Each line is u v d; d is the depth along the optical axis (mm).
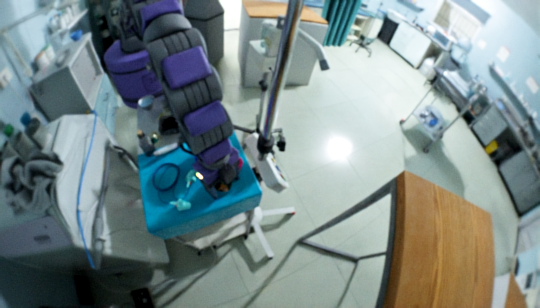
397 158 1739
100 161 523
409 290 233
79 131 411
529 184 1224
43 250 217
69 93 807
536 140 1194
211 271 991
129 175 778
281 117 1811
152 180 471
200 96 269
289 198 1355
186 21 263
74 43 831
